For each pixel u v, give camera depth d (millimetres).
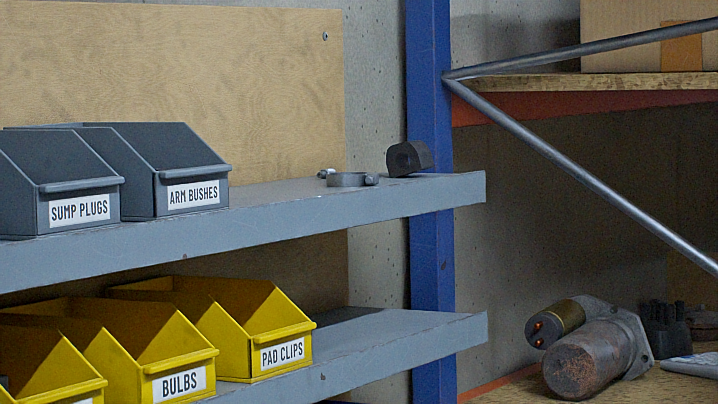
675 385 2167
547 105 2294
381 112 2005
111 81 1533
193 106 1642
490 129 2260
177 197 1351
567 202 2488
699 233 2997
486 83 2020
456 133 2175
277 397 1457
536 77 1987
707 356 2275
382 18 2003
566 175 2483
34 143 1324
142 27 1571
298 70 1805
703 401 2064
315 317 1816
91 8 1507
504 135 2298
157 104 1593
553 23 2431
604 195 1924
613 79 1939
